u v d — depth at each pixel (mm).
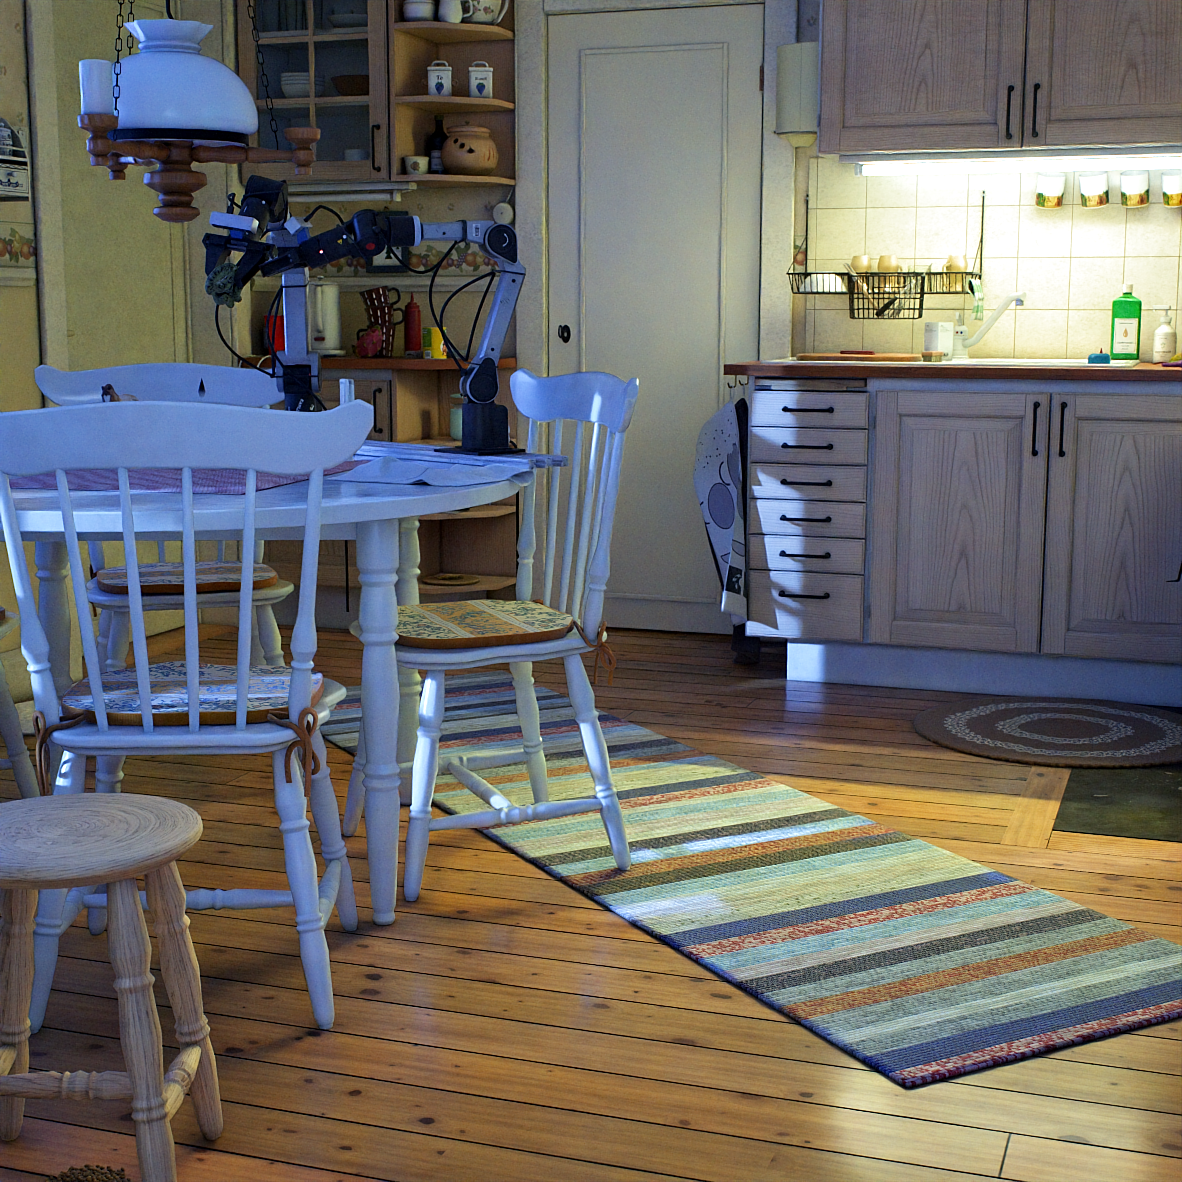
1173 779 4013
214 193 5697
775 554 5004
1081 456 4696
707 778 3999
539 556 5890
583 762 4139
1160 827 3639
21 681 4804
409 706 3750
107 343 5394
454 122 5772
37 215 4771
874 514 4894
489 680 5053
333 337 5810
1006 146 4904
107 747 2541
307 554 2522
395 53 5474
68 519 2475
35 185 4759
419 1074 2462
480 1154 2229
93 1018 2655
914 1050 2530
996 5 4863
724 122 5490
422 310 5920
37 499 2816
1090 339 5223
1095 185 5049
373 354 5676
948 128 4946
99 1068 2480
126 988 1985
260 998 2733
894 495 4869
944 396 4784
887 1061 2493
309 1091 2408
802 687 4995
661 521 5756
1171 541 4647
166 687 2765
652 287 5650
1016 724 4519
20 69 4690
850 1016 2652
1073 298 5221
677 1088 2419
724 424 5032
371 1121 2319
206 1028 2232
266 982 2798
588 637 3281
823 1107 2362
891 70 4975
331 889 2810
